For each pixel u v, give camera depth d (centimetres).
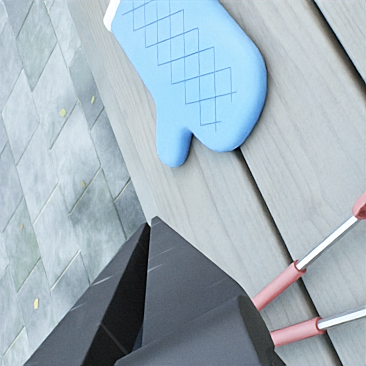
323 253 55.9
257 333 9.1
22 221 295.1
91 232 246.0
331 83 57.8
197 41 69.1
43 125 279.3
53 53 272.6
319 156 58.8
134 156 139.2
